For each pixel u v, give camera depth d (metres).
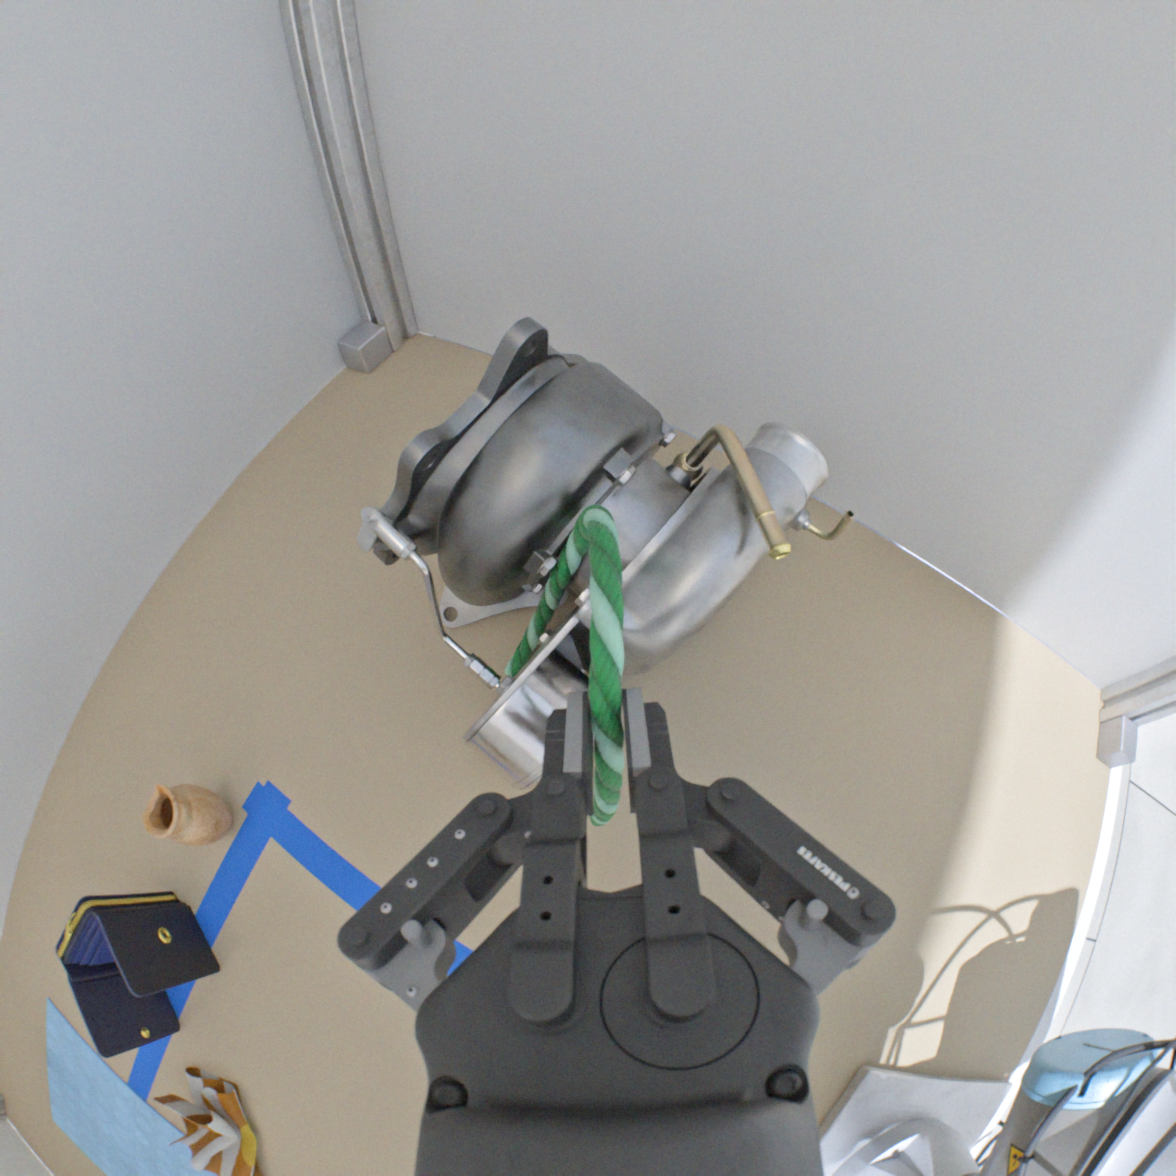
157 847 0.263
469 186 0.297
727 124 0.189
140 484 0.299
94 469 0.250
